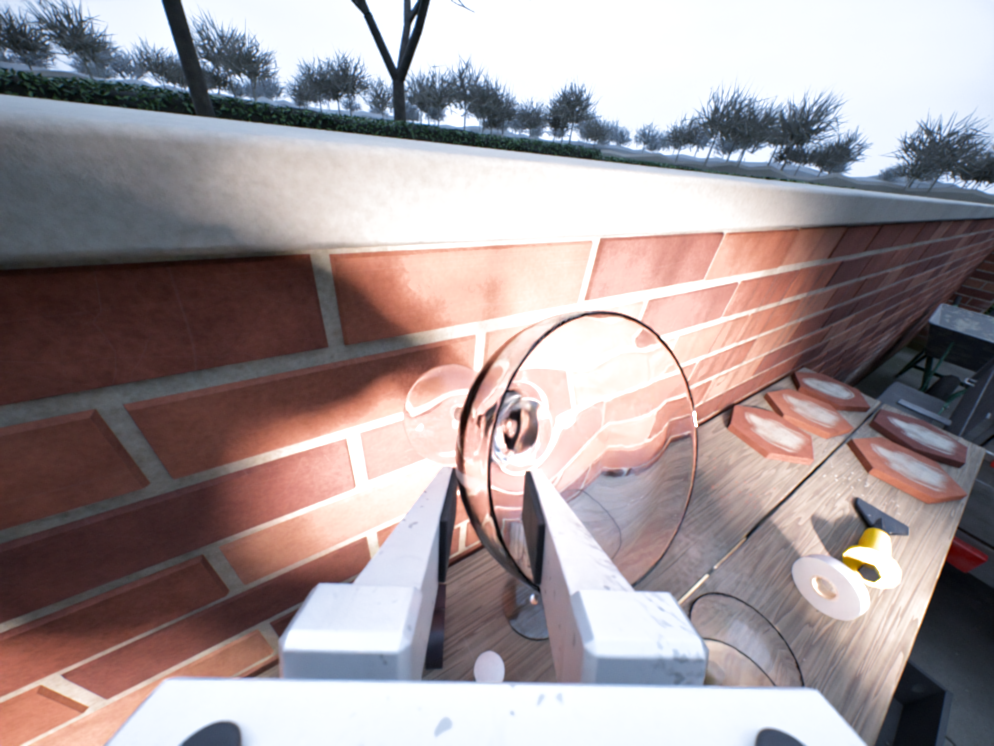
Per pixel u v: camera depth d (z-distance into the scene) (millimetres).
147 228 141
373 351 248
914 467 722
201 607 289
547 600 81
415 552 71
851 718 386
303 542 308
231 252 162
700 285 461
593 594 58
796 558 541
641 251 347
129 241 140
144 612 256
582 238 299
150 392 187
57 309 150
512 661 396
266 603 326
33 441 168
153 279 162
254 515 262
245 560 283
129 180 132
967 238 1635
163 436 199
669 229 330
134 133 127
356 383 249
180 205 143
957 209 1050
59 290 147
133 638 268
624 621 53
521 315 309
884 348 2348
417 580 63
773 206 417
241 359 201
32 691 243
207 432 211
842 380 1993
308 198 165
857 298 1039
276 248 170
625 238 326
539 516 91
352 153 165
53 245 130
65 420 172
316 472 273
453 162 192
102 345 164
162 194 138
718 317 541
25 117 114
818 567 472
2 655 216
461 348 286
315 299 205
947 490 677
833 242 647
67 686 259
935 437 820
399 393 276
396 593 56
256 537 276
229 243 158
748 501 624
